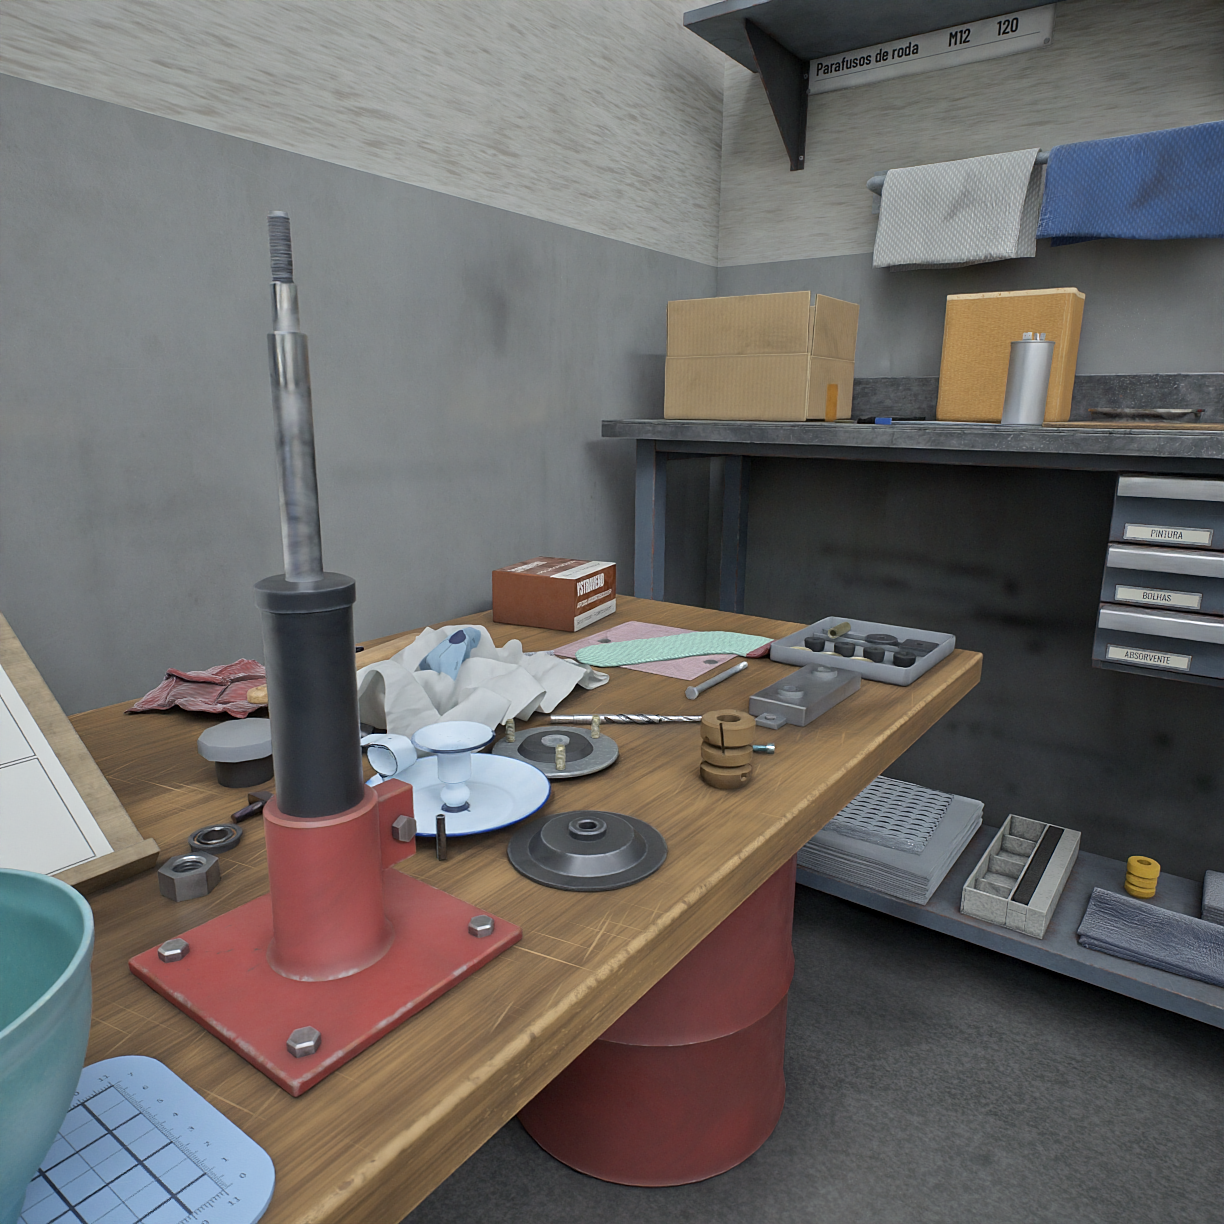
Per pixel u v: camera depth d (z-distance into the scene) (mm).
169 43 877
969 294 1385
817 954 1512
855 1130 1143
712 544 1902
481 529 1337
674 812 660
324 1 1004
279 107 979
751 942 1017
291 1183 342
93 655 904
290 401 406
